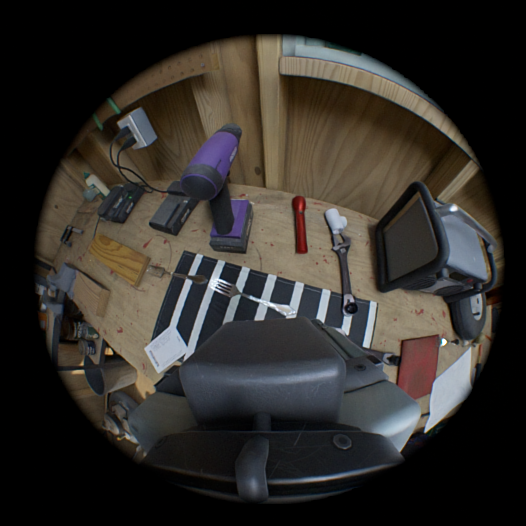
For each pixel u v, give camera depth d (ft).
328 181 1.445
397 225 0.968
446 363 0.787
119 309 1.080
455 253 0.529
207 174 0.554
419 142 0.636
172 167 1.729
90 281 1.049
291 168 1.441
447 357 0.807
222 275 1.160
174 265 1.204
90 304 0.967
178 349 0.980
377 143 0.858
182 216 1.252
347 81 0.395
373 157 0.993
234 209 1.064
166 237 1.301
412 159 0.804
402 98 0.330
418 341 0.902
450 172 0.553
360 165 1.127
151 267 1.207
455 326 0.858
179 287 1.137
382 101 0.521
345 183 1.386
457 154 0.422
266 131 0.878
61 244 1.482
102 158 1.463
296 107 0.823
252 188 1.446
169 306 1.088
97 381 2.157
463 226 0.597
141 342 0.991
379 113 0.621
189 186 0.574
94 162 1.526
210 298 1.105
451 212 0.452
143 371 0.908
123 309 1.081
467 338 0.709
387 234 1.110
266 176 1.304
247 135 1.176
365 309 1.044
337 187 1.474
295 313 1.043
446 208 0.467
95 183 1.249
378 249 1.143
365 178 1.230
